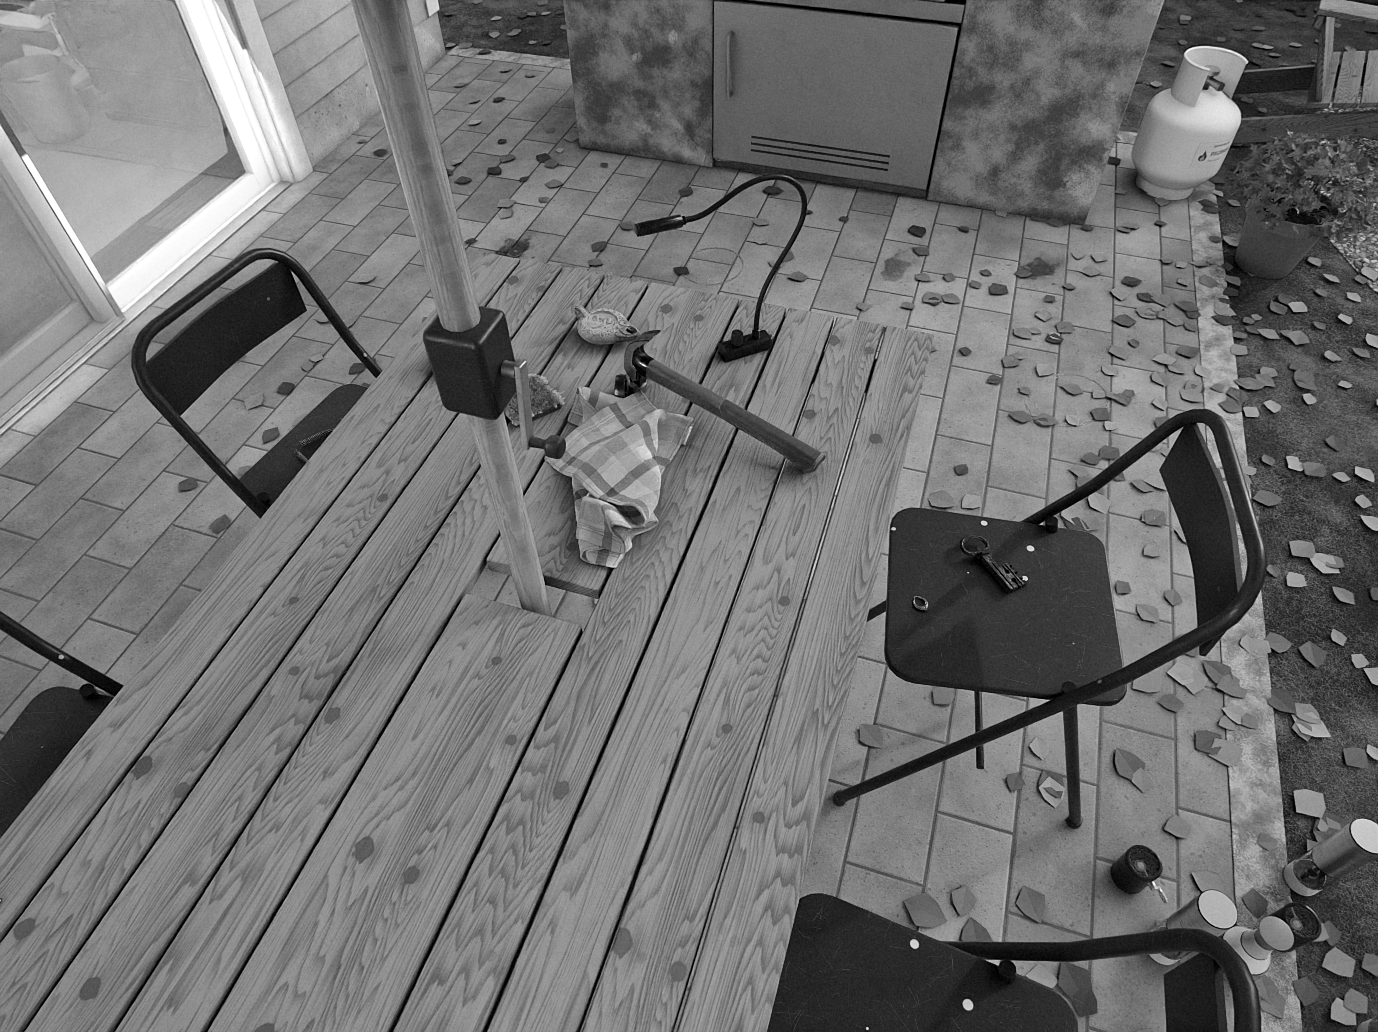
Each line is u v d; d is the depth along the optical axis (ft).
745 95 9.973
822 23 9.138
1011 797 5.648
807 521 4.037
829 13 9.049
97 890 3.018
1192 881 5.281
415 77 2.113
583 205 10.351
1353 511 7.138
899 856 5.422
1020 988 3.594
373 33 2.007
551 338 4.929
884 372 4.691
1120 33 8.389
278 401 8.235
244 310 5.362
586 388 4.430
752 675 3.526
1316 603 6.566
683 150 10.800
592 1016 2.749
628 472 4.080
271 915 2.976
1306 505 7.189
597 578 3.851
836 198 10.350
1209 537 4.151
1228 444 4.061
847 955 3.693
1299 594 6.622
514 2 14.551
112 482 7.603
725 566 3.880
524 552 3.519
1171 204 10.168
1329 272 9.279
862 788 5.433
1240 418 7.839
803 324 4.967
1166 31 13.396
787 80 9.696
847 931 3.754
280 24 10.000
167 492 7.513
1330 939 5.032
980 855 5.415
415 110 2.157
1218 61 9.559
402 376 4.745
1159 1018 4.810
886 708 6.076
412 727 3.405
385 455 4.361
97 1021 2.752
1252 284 9.156
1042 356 8.446
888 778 5.268
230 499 7.446
